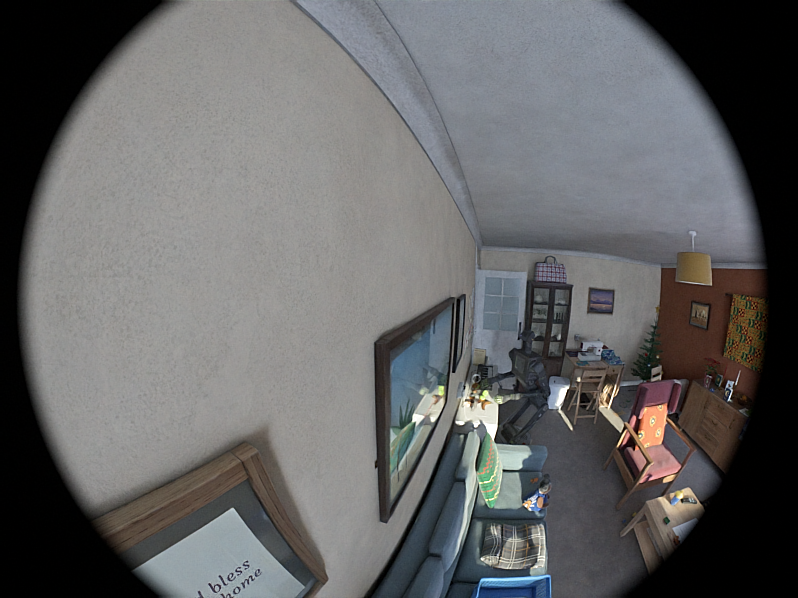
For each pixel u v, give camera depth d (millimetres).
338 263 307
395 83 371
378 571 493
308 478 245
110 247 63
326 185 267
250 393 182
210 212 137
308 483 243
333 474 298
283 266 220
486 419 1799
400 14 182
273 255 207
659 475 602
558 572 499
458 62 306
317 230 263
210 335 147
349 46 227
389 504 478
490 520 996
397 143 460
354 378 358
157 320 103
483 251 3846
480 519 1027
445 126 596
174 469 90
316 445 267
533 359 1876
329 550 257
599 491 1093
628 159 426
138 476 57
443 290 968
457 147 730
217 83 97
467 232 1879
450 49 268
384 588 416
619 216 1023
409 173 538
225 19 57
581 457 1684
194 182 117
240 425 166
